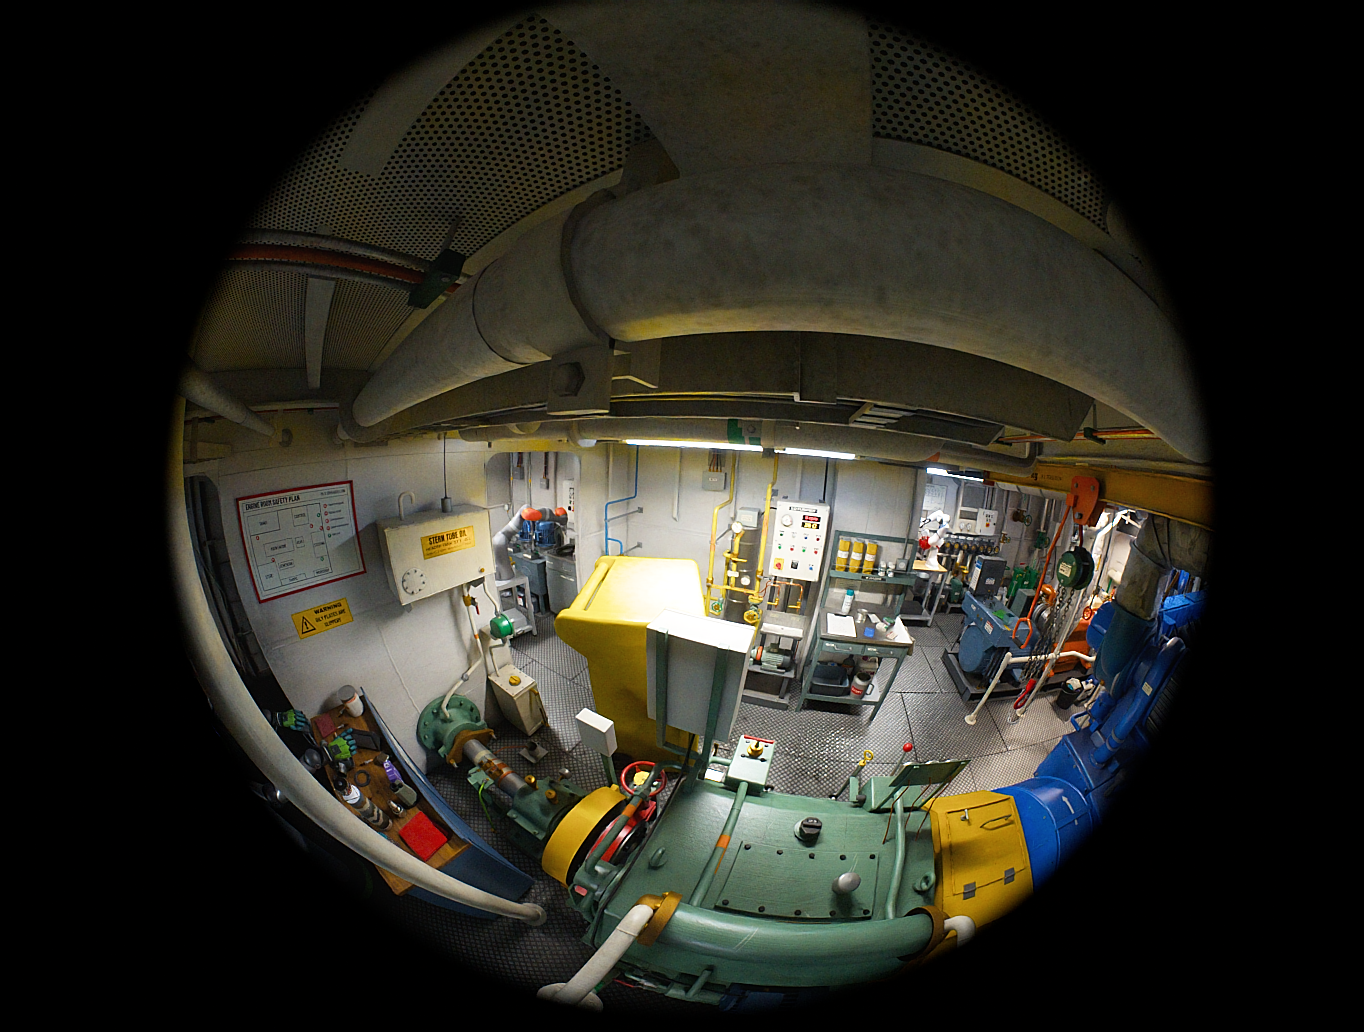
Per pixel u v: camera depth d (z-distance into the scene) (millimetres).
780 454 2458
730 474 2643
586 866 380
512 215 171
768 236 51
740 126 52
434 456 1188
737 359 184
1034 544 2903
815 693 1914
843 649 1747
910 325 59
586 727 943
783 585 2538
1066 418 92
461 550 1195
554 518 2863
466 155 74
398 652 944
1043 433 105
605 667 1236
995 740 993
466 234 176
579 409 101
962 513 3506
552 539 3352
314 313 110
